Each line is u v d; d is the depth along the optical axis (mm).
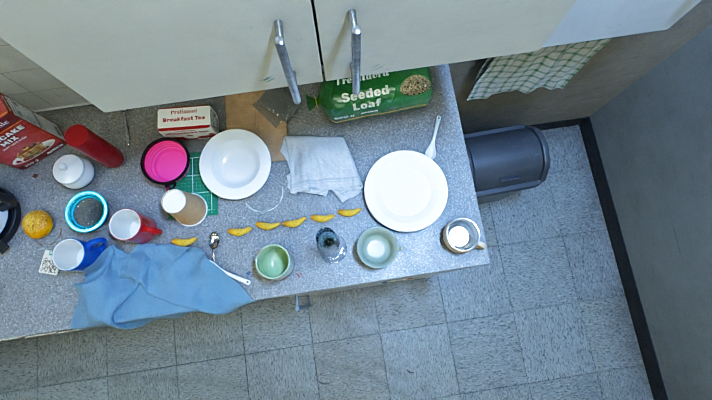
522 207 2104
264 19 545
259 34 574
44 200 1201
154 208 1195
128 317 1135
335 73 704
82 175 1151
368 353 1974
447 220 1183
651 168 1732
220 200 1198
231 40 577
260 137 1230
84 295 1100
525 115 1942
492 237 2076
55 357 1979
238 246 1173
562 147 2164
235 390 1946
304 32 584
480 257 1163
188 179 1208
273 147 1224
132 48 562
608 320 1997
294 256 1166
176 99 709
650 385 1934
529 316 2002
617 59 1525
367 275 1155
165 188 1206
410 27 610
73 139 1015
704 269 1547
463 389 1941
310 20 561
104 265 1162
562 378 1948
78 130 1020
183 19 523
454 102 1252
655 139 1687
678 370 1752
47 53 547
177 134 1186
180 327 2001
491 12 605
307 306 1428
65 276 1159
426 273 1156
